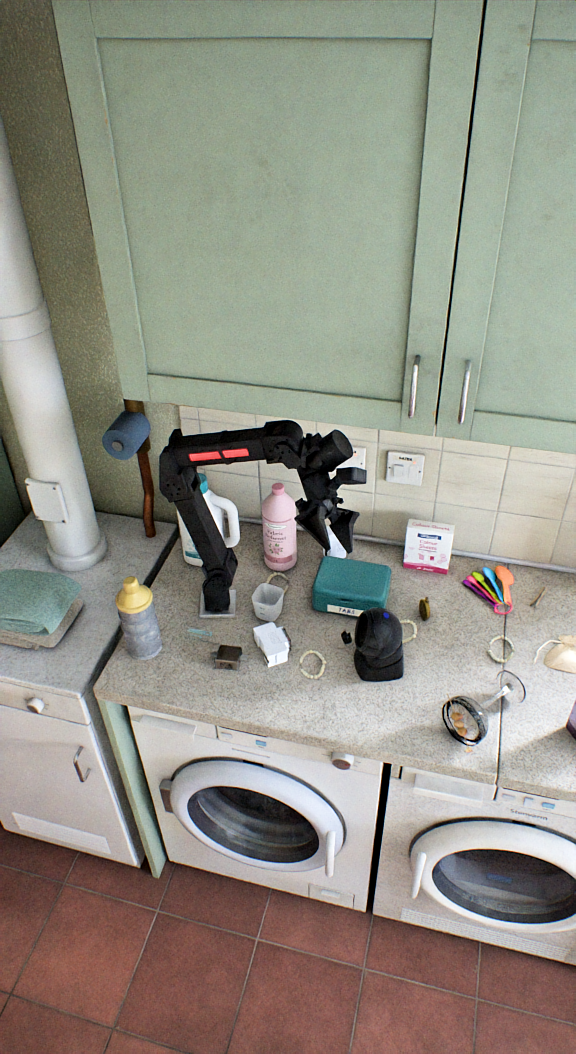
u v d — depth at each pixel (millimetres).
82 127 1102
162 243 1197
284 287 1190
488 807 1523
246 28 962
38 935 1986
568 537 1718
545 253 1050
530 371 1168
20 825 2109
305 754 1569
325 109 1007
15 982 1894
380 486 1771
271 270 1177
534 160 978
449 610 1685
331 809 1675
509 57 905
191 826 1842
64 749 1743
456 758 1385
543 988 1856
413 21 908
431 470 1703
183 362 1332
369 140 1017
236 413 1748
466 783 1482
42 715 1672
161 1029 1806
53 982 1893
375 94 979
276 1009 1836
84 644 1681
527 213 1022
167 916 2020
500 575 1732
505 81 923
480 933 1896
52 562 1889
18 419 1609
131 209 1173
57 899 2061
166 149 1098
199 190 1125
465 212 1036
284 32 953
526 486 1661
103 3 986
